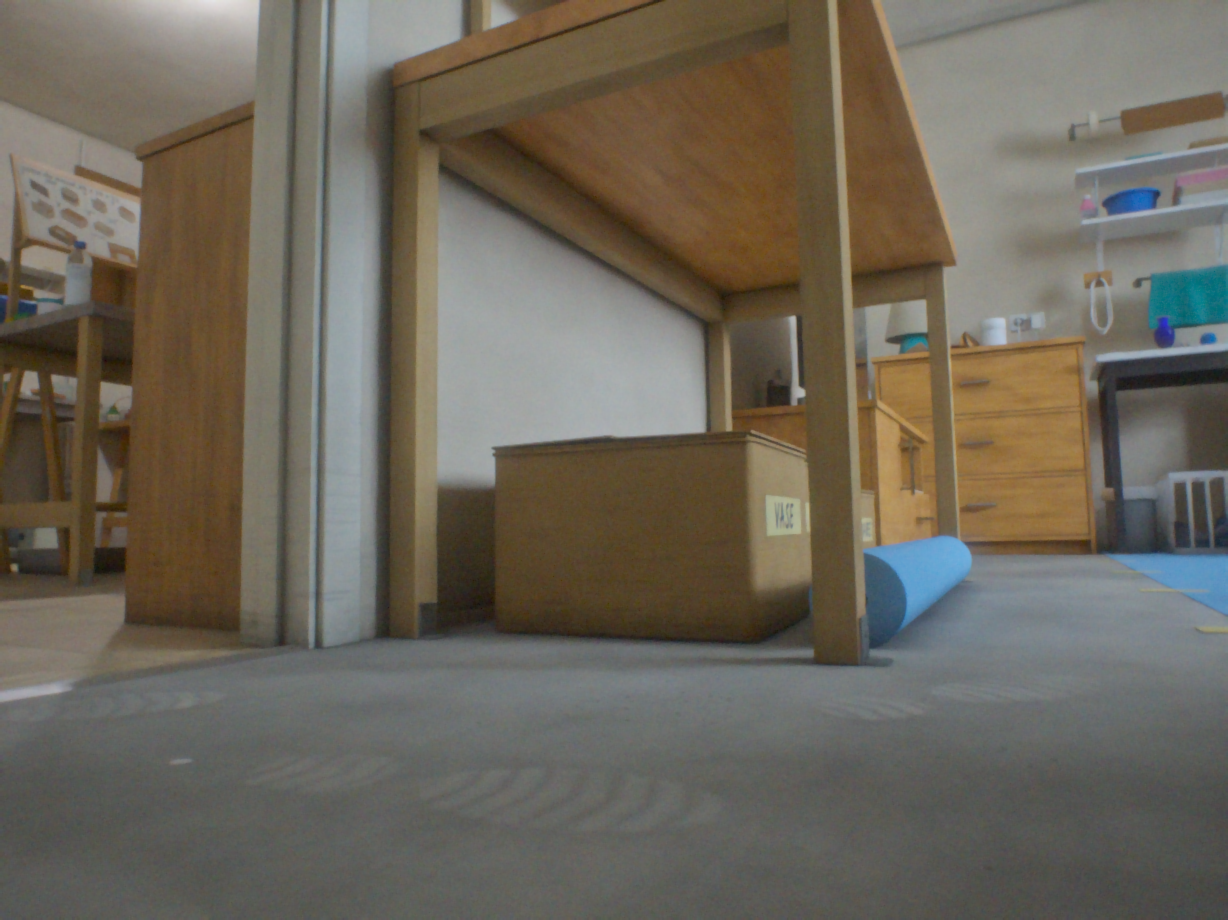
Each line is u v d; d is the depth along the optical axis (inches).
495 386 52.12
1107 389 122.32
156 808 15.89
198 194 49.79
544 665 32.61
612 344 67.11
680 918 11.19
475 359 50.39
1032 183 150.59
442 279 47.94
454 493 47.86
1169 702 23.47
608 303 66.88
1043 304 148.39
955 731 20.98
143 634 44.05
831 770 17.91
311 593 38.02
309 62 40.58
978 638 37.68
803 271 33.19
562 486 42.12
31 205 101.15
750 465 38.24
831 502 32.02
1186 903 11.09
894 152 52.94
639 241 67.62
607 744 20.48
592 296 64.47
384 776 17.99
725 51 36.43
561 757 19.36
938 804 15.53
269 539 38.69
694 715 23.48
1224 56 137.63
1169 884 11.71
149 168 52.37
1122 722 21.35
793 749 19.68
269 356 39.59
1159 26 142.50
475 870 12.91
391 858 13.42
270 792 16.90
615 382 67.21
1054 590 62.39
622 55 37.84
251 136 47.90
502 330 53.16
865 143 51.65
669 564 39.39
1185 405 137.14
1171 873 12.08
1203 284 129.81
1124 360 121.75
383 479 42.70
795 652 34.79
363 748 20.36
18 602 65.72
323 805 16.08
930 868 12.62
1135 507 122.66
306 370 39.02
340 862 13.26
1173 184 140.07
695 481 39.15
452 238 48.99
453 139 45.93
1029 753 18.77
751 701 25.22
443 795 16.65
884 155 53.37
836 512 31.91
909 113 47.94
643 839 14.13
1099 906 11.13
